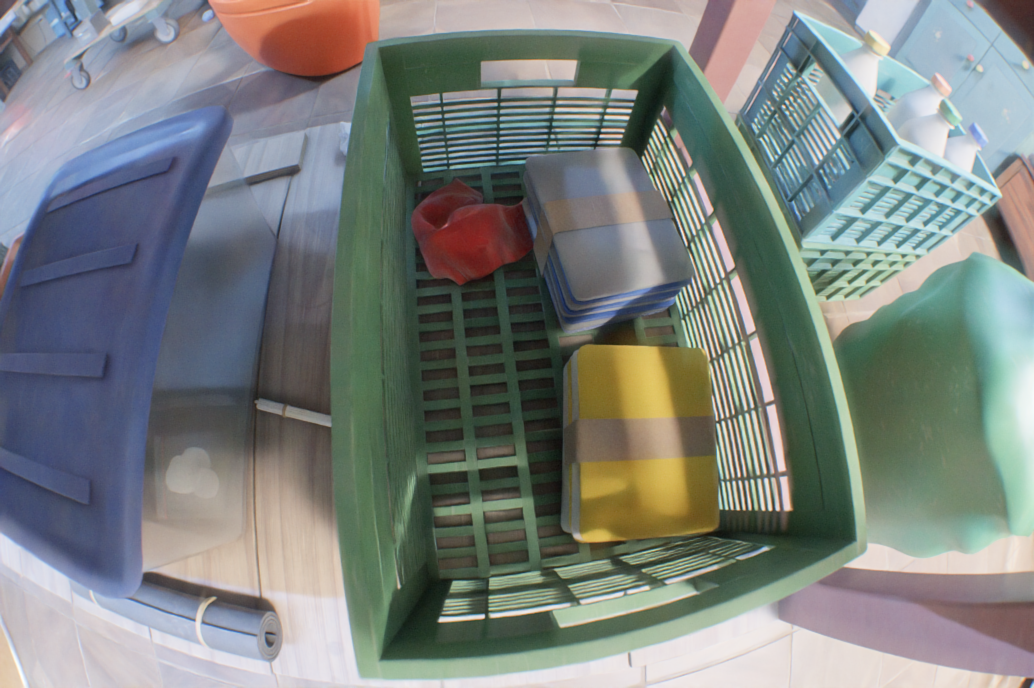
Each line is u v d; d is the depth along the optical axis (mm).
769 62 459
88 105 949
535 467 397
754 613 341
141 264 236
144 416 208
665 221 389
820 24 365
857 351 445
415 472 380
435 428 402
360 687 458
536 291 461
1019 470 169
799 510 253
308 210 492
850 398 433
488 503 379
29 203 775
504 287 455
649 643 173
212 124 281
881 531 379
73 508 171
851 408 428
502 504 379
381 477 251
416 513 352
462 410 408
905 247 496
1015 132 581
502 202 501
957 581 147
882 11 1089
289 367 421
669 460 332
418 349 428
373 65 312
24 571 274
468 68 367
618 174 405
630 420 342
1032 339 173
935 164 298
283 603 335
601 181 400
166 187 262
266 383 414
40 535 154
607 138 484
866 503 391
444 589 320
